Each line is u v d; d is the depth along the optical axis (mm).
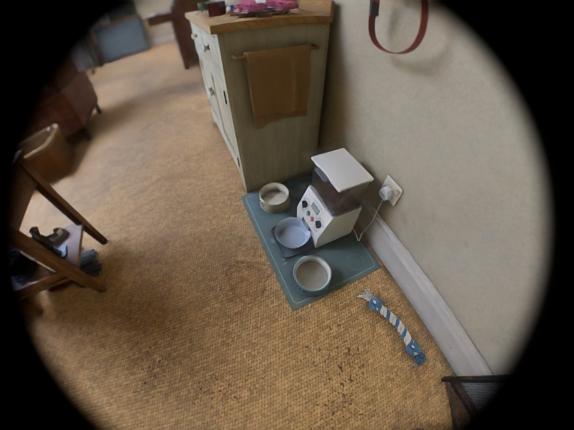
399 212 771
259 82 699
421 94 505
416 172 632
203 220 1108
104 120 1901
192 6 2026
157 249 1014
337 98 855
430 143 545
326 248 995
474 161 441
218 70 750
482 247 488
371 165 828
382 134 708
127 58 3650
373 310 803
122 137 1650
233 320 825
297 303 856
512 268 416
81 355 713
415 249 750
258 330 803
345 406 638
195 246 1021
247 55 612
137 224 1104
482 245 487
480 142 410
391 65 549
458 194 516
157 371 706
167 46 3841
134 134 1659
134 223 1109
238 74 703
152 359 730
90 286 807
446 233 596
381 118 682
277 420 621
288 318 827
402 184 709
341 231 969
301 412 634
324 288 845
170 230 1077
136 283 912
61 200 750
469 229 514
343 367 715
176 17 2053
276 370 719
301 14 623
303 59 685
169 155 1443
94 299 860
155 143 1547
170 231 1073
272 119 882
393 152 693
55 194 718
